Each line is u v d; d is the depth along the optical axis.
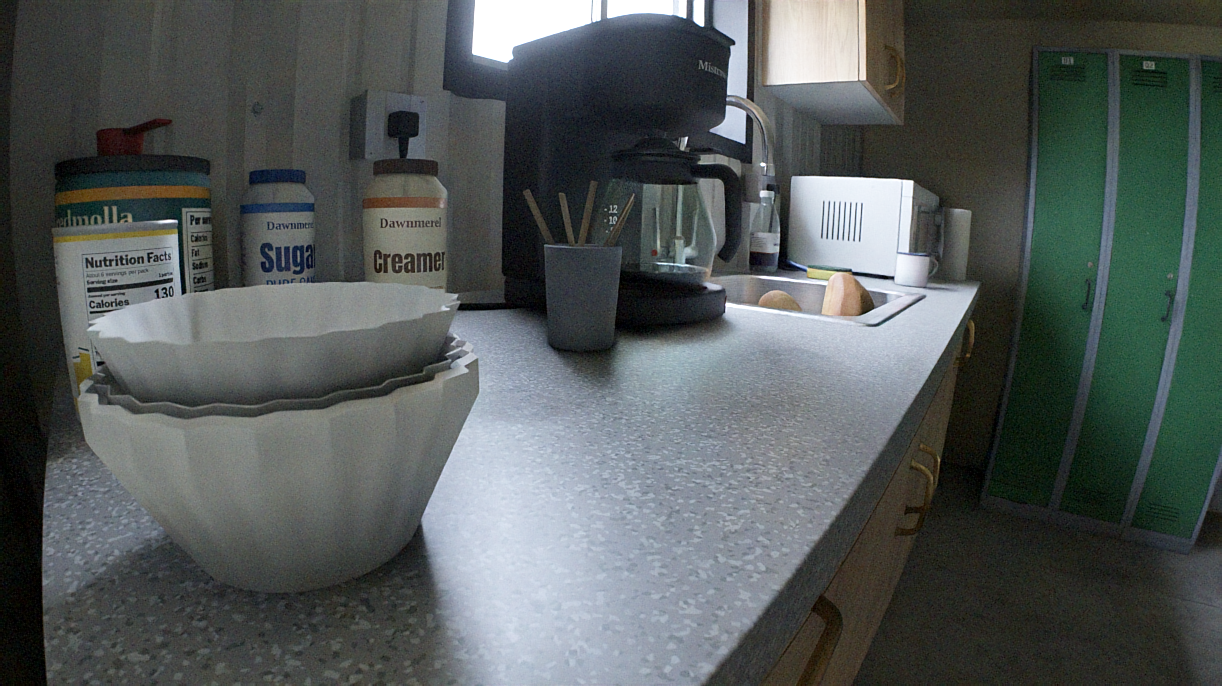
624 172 0.580
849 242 1.434
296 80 0.546
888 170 2.371
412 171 0.415
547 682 0.118
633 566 0.169
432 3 0.661
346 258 0.647
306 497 0.120
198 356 0.106
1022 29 1.859
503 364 0.408
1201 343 1.322
